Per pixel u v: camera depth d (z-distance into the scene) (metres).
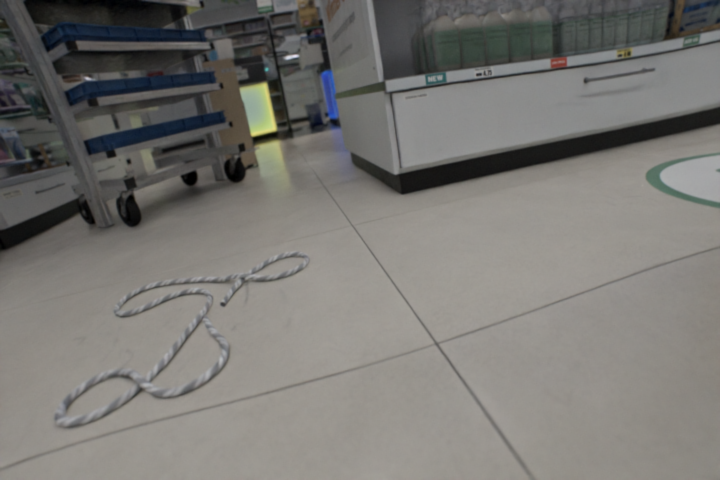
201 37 1.519
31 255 1.225
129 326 0.617
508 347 0.417
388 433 0.338
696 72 1.145
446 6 0.999
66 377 0.502
